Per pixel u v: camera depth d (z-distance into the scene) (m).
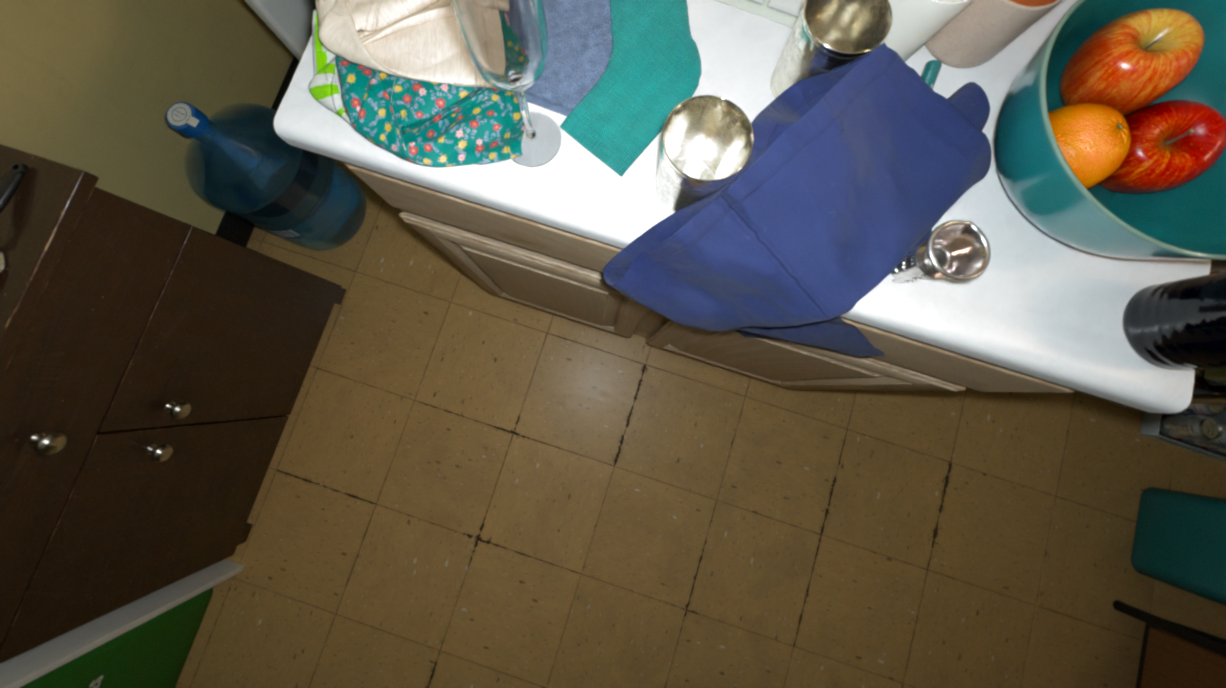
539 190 0.448
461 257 0.837
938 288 0.438
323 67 0.445
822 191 0.395
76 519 0.776
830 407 1.326
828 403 1.327
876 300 0.435
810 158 0.388
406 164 0.454
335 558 1.271
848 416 1.323
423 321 1.356
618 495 1.294
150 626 1.068
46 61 0.843
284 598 1.257
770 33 0.472
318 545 1.275
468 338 1.350
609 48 0.465
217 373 0.968
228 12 1.132
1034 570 1.270
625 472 1.302
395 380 1.334
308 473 1.300
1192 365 0.391
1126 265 0.441
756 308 0.474
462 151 0.448
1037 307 0.436
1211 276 0.377
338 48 0.424
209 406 0.975
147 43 0.988
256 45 1.230
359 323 1.355
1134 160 0.390
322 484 1.296
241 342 1.005
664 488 1.296
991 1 0.394
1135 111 0.400
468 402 1.326
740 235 0.427
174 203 1.148
